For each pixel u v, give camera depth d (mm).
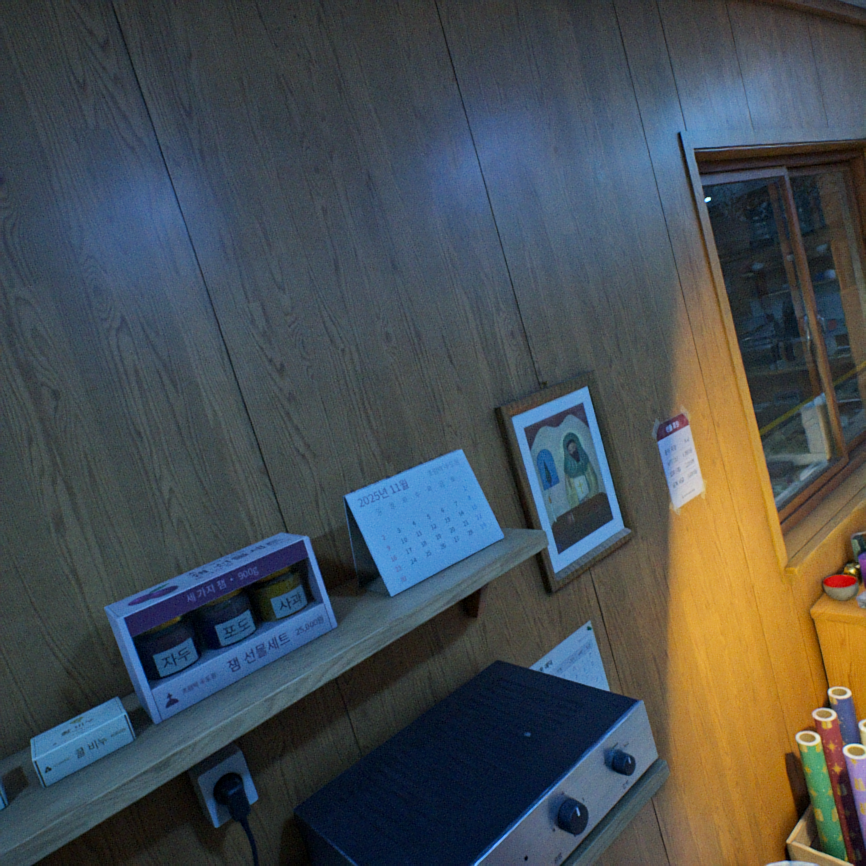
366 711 1004
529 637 1228
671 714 1481
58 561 769
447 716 1007
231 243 930
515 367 1261
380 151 1103
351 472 1021
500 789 810
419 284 1132
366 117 1091
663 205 1623
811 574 1964
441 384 1145
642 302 1536
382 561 880
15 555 744
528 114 1341
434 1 1205
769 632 1782
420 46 1176
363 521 887
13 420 753
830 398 2371
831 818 1639
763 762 1710
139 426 836
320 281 1013
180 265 884
